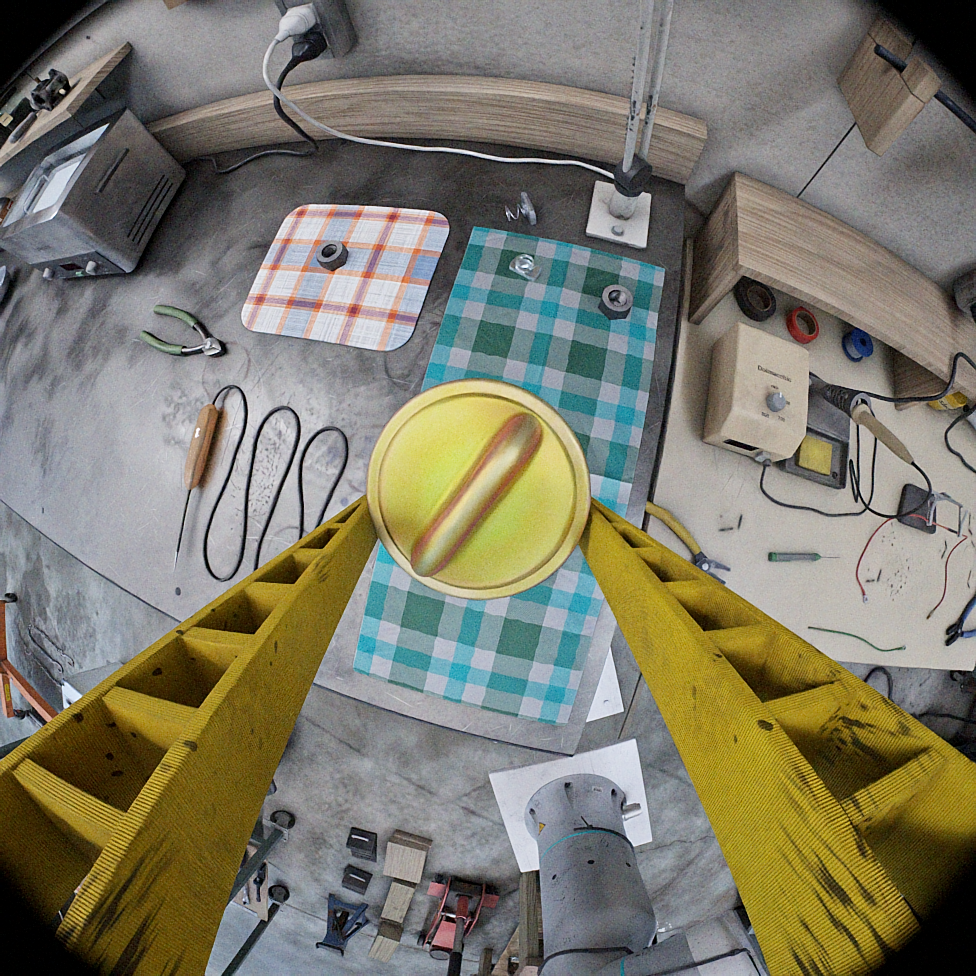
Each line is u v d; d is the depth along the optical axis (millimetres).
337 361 428
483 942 1138
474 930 1149
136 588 424
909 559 488
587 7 239
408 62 352
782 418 439
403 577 403
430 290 429
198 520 424
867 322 365
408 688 393
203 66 323
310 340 433
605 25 257
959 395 435
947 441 480
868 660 480
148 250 474
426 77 366
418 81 366
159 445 438
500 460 81
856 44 142
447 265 431
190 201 477
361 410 421
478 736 385
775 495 519
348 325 429
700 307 502
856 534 502
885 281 367
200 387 440
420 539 95
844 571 499
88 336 469
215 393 437
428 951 1142
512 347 416
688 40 242
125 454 441
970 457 488
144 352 453
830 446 500
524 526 94
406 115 411
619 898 291
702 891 1100
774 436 452
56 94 206
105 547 433
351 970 1138
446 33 303
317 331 431
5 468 469
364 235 440
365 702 396
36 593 1418
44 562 1426
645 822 517
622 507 395
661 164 402
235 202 467
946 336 353
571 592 391
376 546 408
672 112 341
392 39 315
